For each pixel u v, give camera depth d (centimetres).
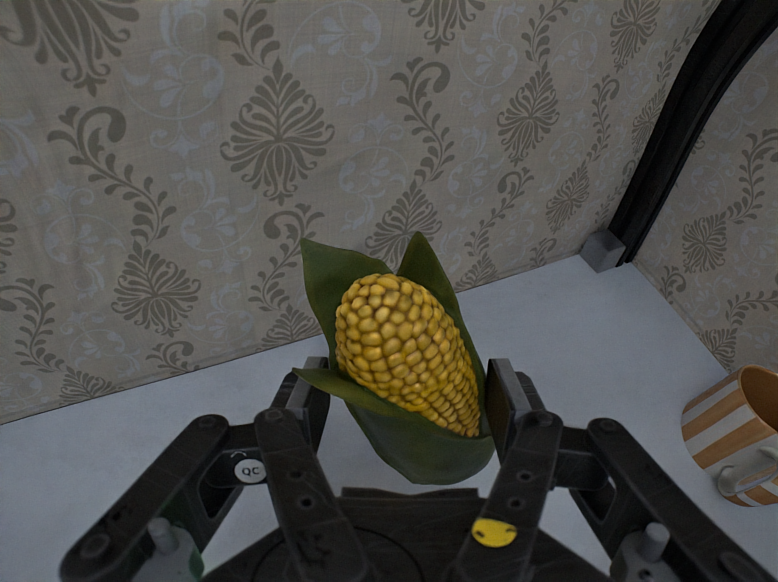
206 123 19.8
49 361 24.6
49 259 19.9
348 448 30.6
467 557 6.0
